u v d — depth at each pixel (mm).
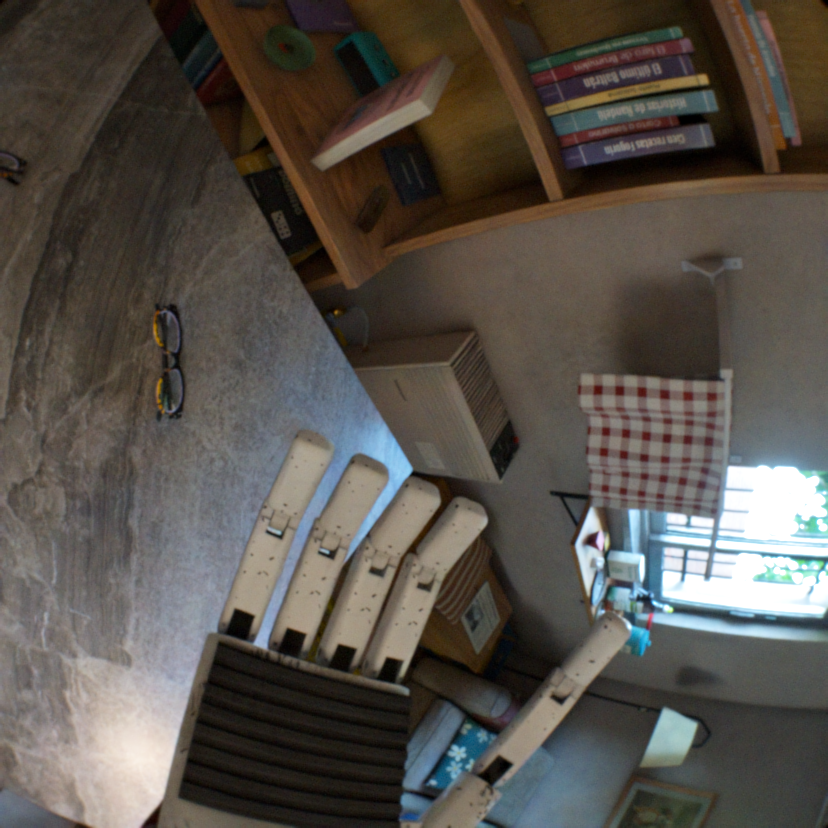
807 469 689
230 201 512
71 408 377
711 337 689
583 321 845
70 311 368
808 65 252
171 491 475
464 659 1568
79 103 315
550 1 420
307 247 933
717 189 342
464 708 1663
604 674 2092
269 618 580
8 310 307
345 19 551
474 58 561
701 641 1346
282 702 113
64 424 371
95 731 346
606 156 442
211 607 509
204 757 88
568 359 931
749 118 279
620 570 1202
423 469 1284
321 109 562
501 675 2449
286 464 134
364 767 107
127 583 422
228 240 517
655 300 718
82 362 385
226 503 534
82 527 384
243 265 539
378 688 134
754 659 1218
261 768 93
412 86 451
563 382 981
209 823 73
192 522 496
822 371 558
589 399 623
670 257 645
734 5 199
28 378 334
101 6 275
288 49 486
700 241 590
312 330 634
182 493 487
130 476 434
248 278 547
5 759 223
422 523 146
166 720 432
